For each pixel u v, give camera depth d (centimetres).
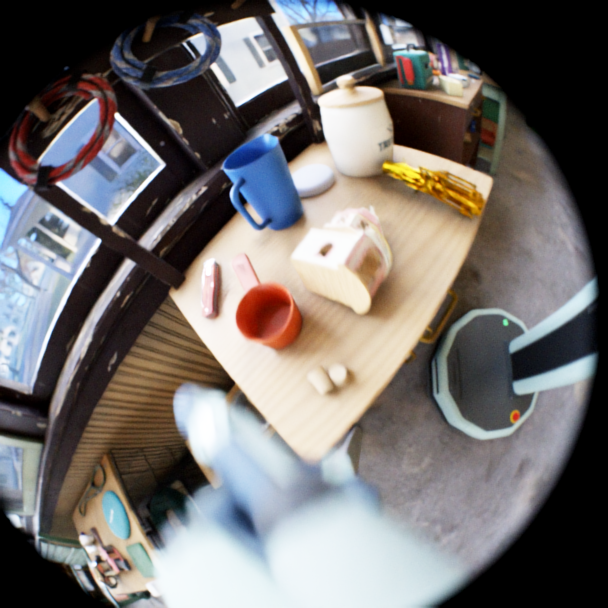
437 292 24.1
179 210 40.9
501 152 91.3
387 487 74.2
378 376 24.1
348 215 24.7
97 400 53.9
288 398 27.8
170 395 80.5
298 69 28.5
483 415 51.2
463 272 90.7
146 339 59.2
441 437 72.4
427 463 70.8
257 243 40.8
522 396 44.3
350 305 27.1
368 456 83.5
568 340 20.8
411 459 74.8
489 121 70.4
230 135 40.9
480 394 54.4
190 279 45.8
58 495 53.9
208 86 29.3
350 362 26.2
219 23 12.8
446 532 50.7
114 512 48.5
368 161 32.0
